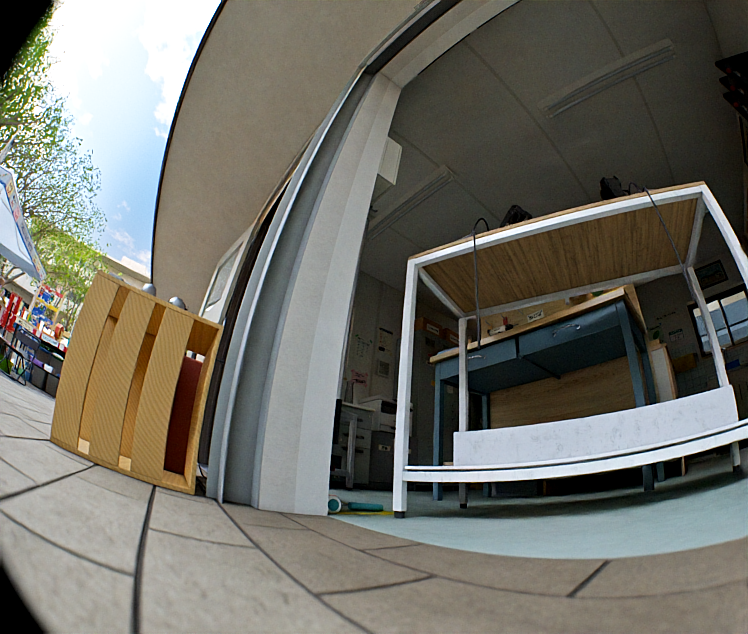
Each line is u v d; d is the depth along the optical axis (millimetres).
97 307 412
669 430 636
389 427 3012
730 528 222
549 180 2712
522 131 2279
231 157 2723
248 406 679
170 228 3524
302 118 2470
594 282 1265
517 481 1947
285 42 1747
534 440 795
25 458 103
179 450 707
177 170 2686
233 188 3115
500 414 2155
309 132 2623
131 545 132
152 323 636
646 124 2009
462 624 159
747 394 2239
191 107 2043
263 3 1359
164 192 2923
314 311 848
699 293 1019
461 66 1805
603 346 1507
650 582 172
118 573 81
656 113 1889
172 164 2589
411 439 3147
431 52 1421
